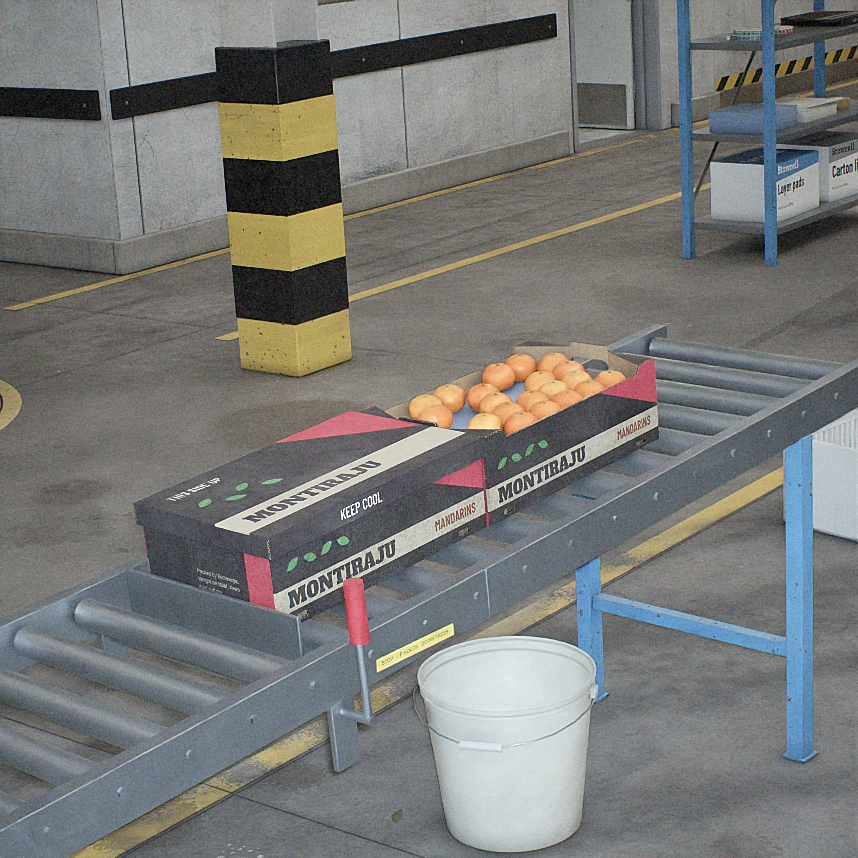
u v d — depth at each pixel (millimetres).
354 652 3009
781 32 8902
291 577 3076
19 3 9428
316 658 2953
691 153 8895
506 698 4017
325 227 7351
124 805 2699
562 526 3363
